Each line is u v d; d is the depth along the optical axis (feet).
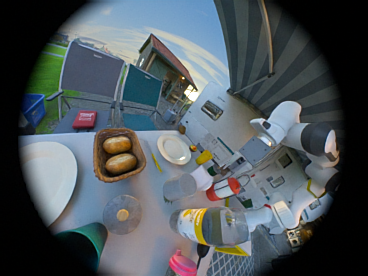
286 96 1.059
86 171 0.328
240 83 2.925
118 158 0.516
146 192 0.587
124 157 0.562
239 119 4.625
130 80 1.683
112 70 1.161
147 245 0.207
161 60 8.546
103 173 0.377
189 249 0.266
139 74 1.809
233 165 8.012
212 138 6.109
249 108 4.015
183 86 16.051
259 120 0.490
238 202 1.387
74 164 0.251
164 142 1.371
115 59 1.043
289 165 2.052
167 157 1.087
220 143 5.724
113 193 0.389
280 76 0.826
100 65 0.867
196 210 0.406
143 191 0.577
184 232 0.282
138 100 2.244
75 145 0.345
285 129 0.339
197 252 0.232
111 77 1.241
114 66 1.138
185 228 0.297
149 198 0.556
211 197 0.881
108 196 0.343
